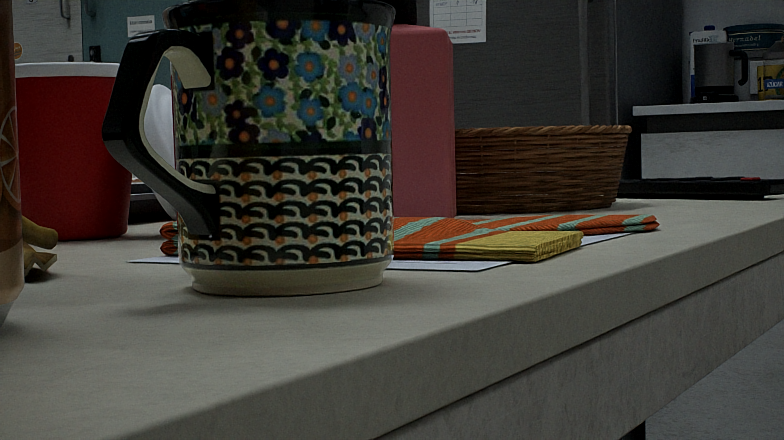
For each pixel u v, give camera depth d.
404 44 0.755
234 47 0.388
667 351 0.523
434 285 0.418
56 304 0.392
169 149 0.685
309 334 0.311
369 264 0.407
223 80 0.391
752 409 2.613
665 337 0.520
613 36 2.655
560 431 0.405
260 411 0.242
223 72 0.391
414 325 0.323
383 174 0.413
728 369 2.633
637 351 0.484
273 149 0.389
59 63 0.681
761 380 2.600
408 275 0.455
